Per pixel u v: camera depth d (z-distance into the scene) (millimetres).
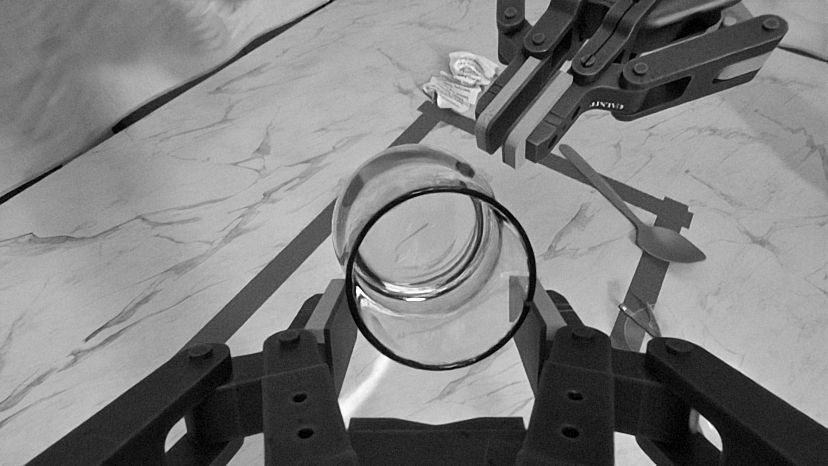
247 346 333
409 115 505
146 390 87
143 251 379
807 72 597
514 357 337
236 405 98
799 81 583
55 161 430
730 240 416
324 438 66
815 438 69
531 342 119
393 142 476
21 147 402
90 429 77
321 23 617
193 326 341
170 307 349
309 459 62
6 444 286
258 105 504
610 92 174
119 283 360
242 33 561
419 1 668
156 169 437
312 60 562
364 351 335
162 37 475
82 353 324
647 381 93
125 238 386
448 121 501
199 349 98
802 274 396
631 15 170
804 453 67
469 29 625
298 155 458
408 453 70
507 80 183
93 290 355
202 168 441
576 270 388
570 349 96
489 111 174
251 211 411
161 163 442
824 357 349
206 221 402
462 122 501
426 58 576
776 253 409
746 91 564
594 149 484
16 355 321
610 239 410
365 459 69
